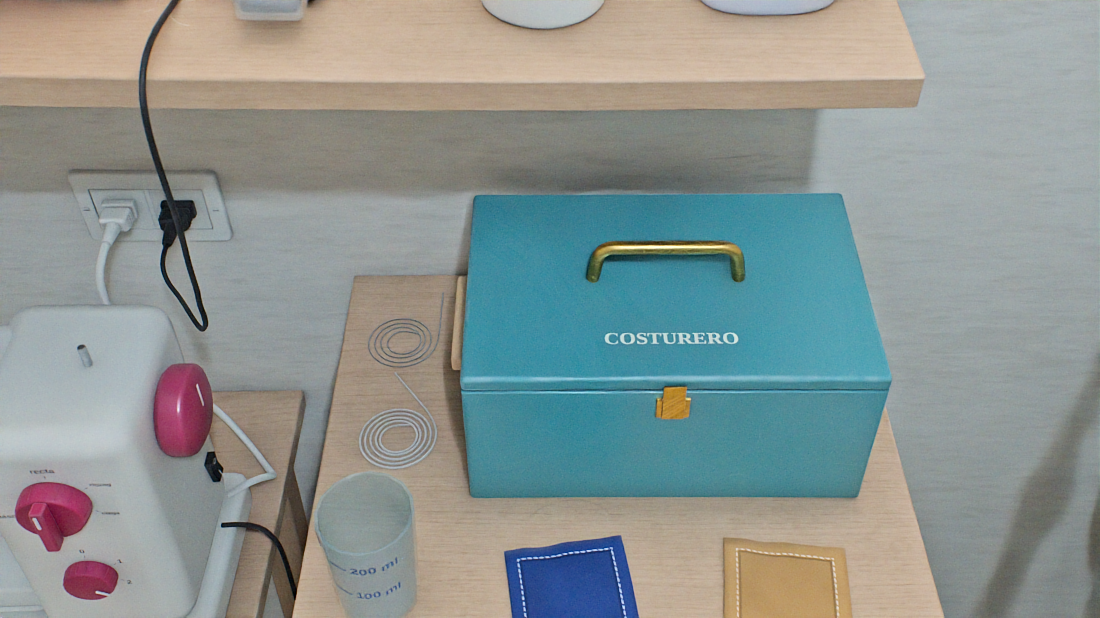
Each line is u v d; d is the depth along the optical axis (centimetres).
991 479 131.6
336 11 72.6
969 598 148.7
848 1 73.5
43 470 80.6
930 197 102.9
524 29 71.4
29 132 97.4
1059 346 116.4
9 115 96.2
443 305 105.4
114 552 87.6
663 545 87.8
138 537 86.6
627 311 85.6
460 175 100.6
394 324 103.6
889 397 121.8
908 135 98.2
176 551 90.5
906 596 85.1
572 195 94.8
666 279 87.9
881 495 91.1
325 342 115.2
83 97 68.4
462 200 102.6
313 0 73.5
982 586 146.8
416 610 84.0
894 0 73.5
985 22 90.8
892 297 111.5
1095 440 126.7
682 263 89.2
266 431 115.7
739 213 93.3
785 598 84.6
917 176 101.2
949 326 114.4
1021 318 113.6
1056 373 119.2
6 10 72.0
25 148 98.5
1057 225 105.4
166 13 69.9
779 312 85.5
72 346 84.9
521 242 90.8
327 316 112.7
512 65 68.7
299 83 67.7
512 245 90.6
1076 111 96.8
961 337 115.5
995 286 110.6
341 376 99.4
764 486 89.7
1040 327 114.5
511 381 81.1
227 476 105.6
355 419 96.2
